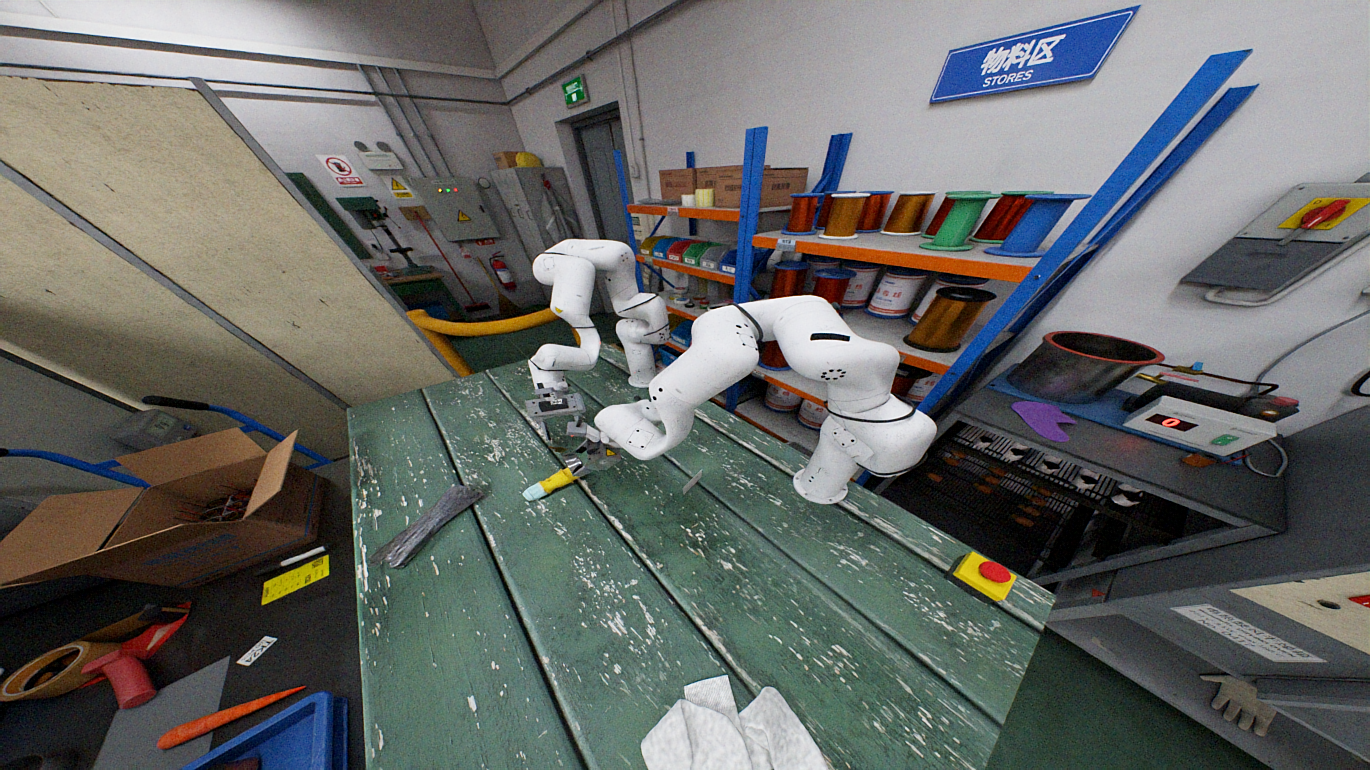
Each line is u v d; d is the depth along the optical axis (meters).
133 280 1.119
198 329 1.271
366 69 2.531
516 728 0.444
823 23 1.131
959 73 0.957
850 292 1.413
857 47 1.101
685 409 0.451
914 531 0.674
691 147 1.824
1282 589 0.609
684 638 0.527
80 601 0.705
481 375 1.280
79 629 0.659
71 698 0.568
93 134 0.928
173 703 0.559
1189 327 0.917
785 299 0.416
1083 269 1.003
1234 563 0.690
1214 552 0.748
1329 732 0.627
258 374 1.454
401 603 0.582
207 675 0.590
